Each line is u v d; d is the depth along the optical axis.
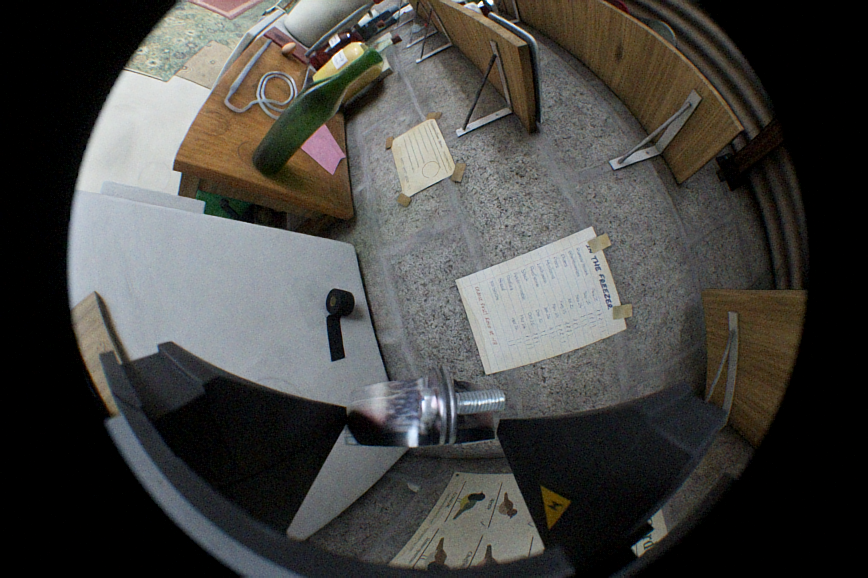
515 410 0.366
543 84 0.380
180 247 0.152
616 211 0.317
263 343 0.240
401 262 0.503
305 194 0.399
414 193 0.500
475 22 0.227
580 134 0.347
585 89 0.335
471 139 0.452
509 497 0.225
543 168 0.382
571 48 0.316
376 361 0.441
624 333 0.294
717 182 0.184
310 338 0.321
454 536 0.156
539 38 0.378
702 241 0.219
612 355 0.299
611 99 0.307
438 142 0.485
